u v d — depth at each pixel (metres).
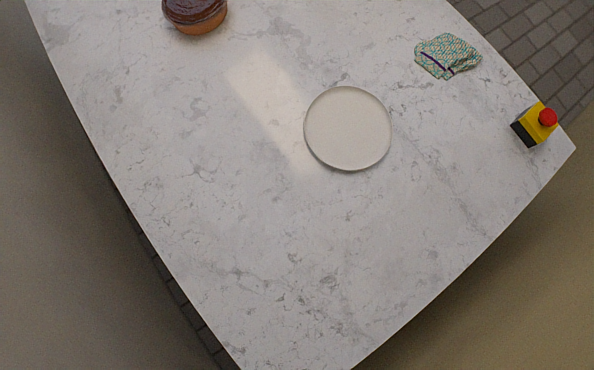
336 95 0.644
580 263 0.503
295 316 0.567
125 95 0.653
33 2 0.716
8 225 0.619
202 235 0.595
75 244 0.843
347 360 0.550
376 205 0.607
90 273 0.830
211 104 0.647
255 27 0.684
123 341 0.774
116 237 1.112
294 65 0.665
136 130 0.637
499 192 0.612
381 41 0.678
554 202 0.818
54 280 0.671
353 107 0.639
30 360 0.469
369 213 0.604
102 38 0.684
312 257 0.588
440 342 0.626
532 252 0.681
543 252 0.642
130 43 0.679
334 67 0.664
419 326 0.759
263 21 0.687
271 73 0.661
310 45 0.675
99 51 0.676
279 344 0.556
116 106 0.648
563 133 0.639
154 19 0.692
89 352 0.631
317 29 0.683
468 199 0.609
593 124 1.110
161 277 1.263
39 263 0.654
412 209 0.605
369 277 0.580
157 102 0.649
